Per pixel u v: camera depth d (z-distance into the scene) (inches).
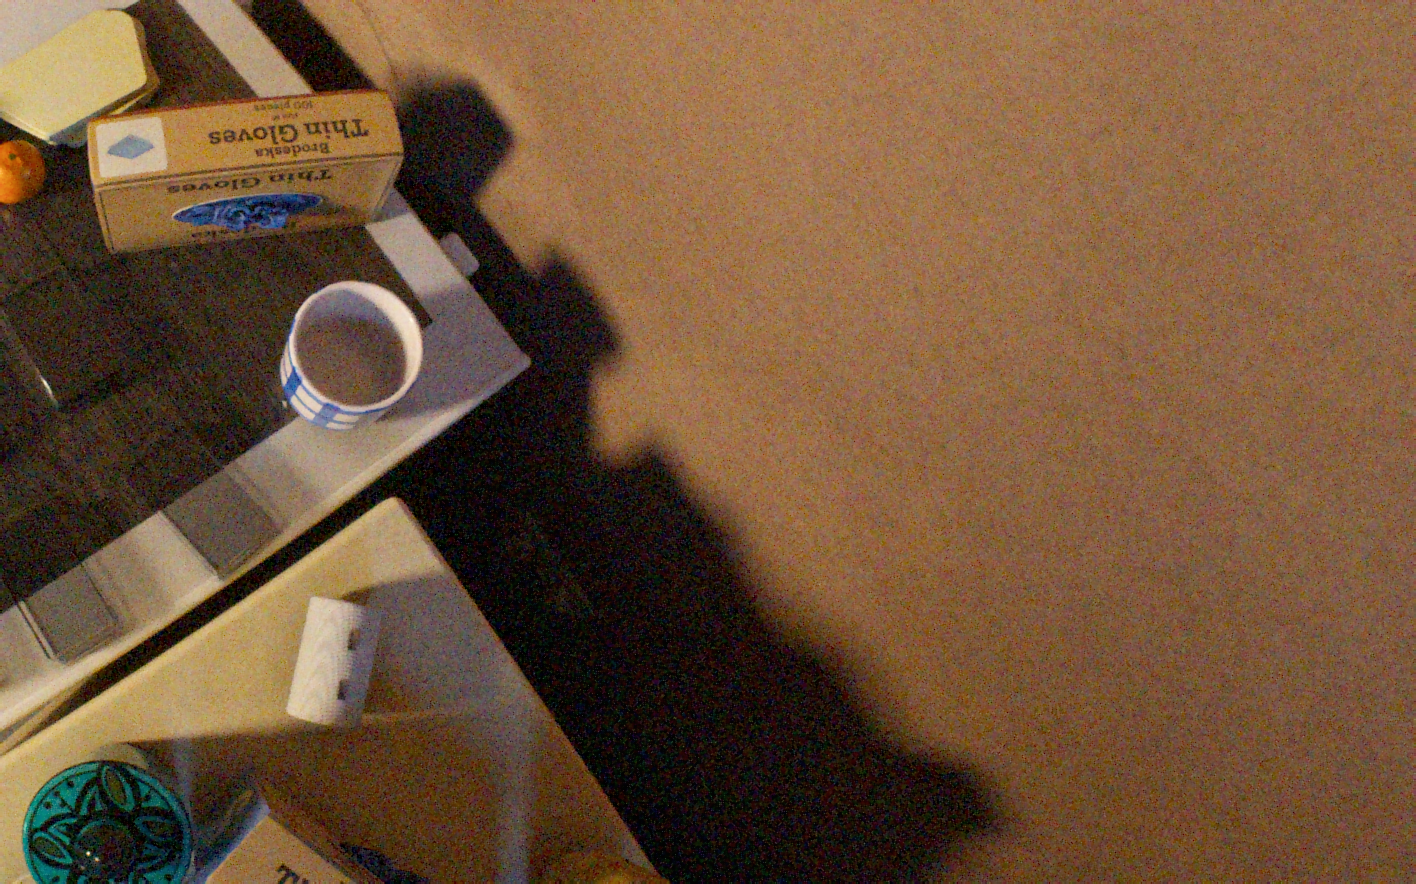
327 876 14.80
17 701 22.86
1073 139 9.18
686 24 15.69
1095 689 12.57
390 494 58.20
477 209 28.20
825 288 16.09
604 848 19.01
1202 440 8.80
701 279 19.90
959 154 11.38
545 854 19.01
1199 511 9.19
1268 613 8.26
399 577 20.86
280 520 24.28
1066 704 13.52
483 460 40.62
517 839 19.13
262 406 25.07
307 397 22.00
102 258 26.17
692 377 22.39
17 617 23.47
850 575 19.68
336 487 24.54
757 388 19.97
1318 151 5.72
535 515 38.45
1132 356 9.64
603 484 30.78
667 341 22.63
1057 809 14.60
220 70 27.96
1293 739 8.11
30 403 25.00
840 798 24.83
